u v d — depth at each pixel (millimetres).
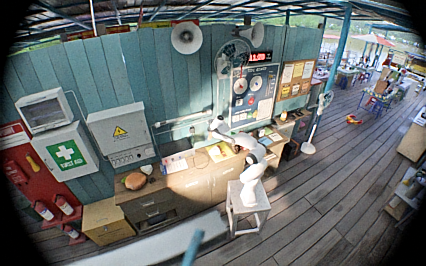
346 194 2455
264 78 2121
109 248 1819
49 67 1059
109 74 1317
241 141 1420
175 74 1595
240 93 2059
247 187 1690
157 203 1783
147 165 1853
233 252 1869
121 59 1307
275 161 2699
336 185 2621
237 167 2133
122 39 1237
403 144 2999
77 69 1175
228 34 1632
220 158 2042
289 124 2669
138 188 1606
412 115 4653
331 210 2252
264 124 2609
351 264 1599
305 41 2156
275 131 2502
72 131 1228
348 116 4392
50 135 1160
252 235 2041
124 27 4652
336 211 2228
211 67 1716
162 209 1875
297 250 1839
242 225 2161
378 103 4377
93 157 1476
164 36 1378
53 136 1163
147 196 1660
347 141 3597
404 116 4585
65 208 1530
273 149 2675
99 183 1763
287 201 2443
